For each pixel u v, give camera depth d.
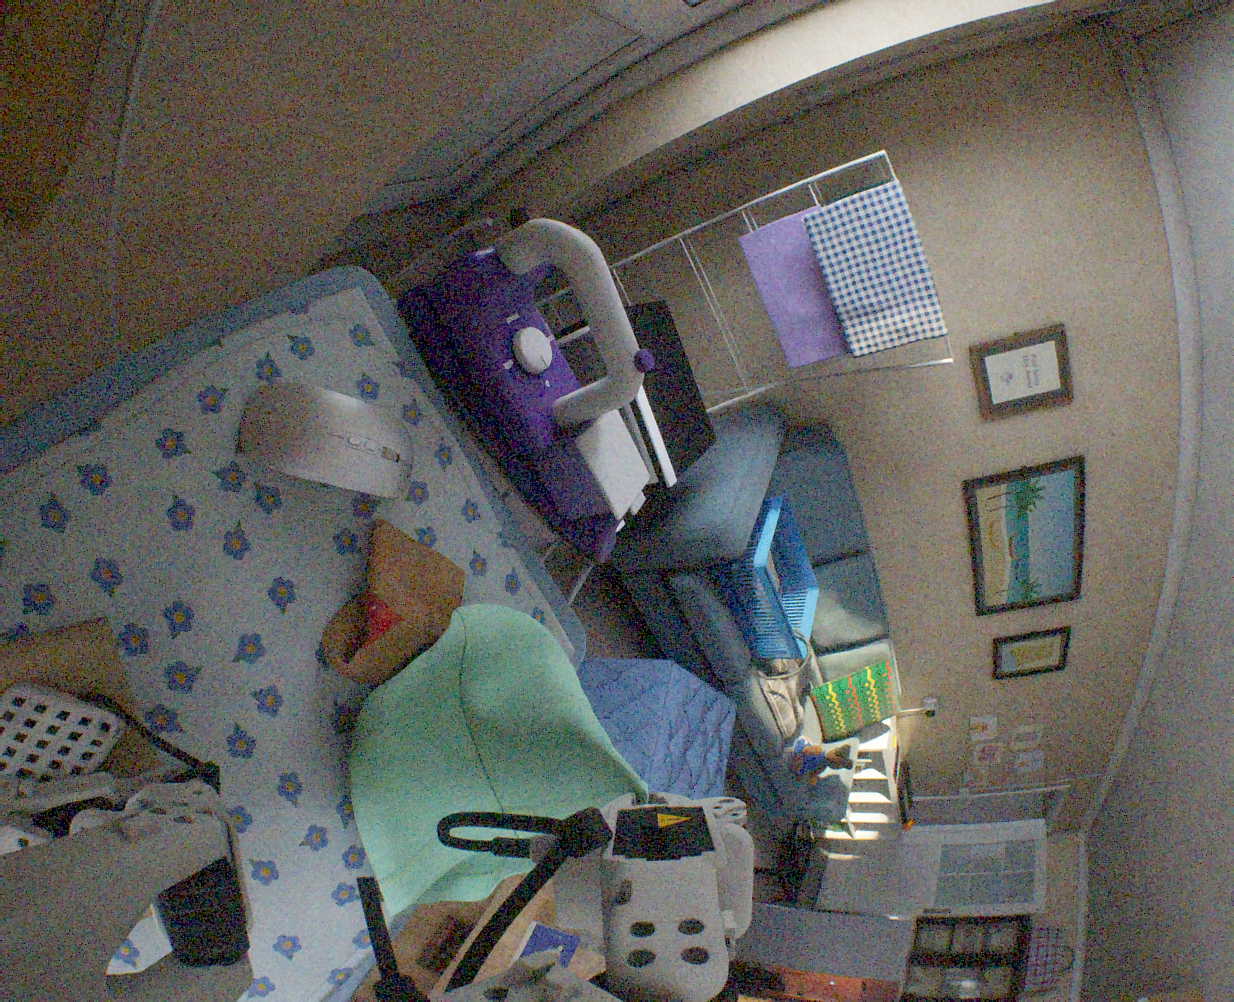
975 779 2.670
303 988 0.167
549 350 0.408
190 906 0.075
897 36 0.823
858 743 2.348
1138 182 0.952
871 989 1.120
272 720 0.223
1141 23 0.569
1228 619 0.945
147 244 0.355
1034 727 2.238
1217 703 0.942
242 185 0.392
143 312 0.471
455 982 0.070
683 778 1.346
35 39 0.055
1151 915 0.926
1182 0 0.347
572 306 2.048
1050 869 2.345
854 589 2.068
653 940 0.073
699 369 2.154
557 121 1.272
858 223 1.161
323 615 0.264
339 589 0.277
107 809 0.100
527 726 0.255
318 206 0.564
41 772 0.100
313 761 0.234
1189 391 1.136
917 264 1.144
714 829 0.112
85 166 0.199
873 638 2.186
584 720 0.241
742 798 2.389
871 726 2.495
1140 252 1.065
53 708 0.115
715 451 1.846
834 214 1.176
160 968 0.059
